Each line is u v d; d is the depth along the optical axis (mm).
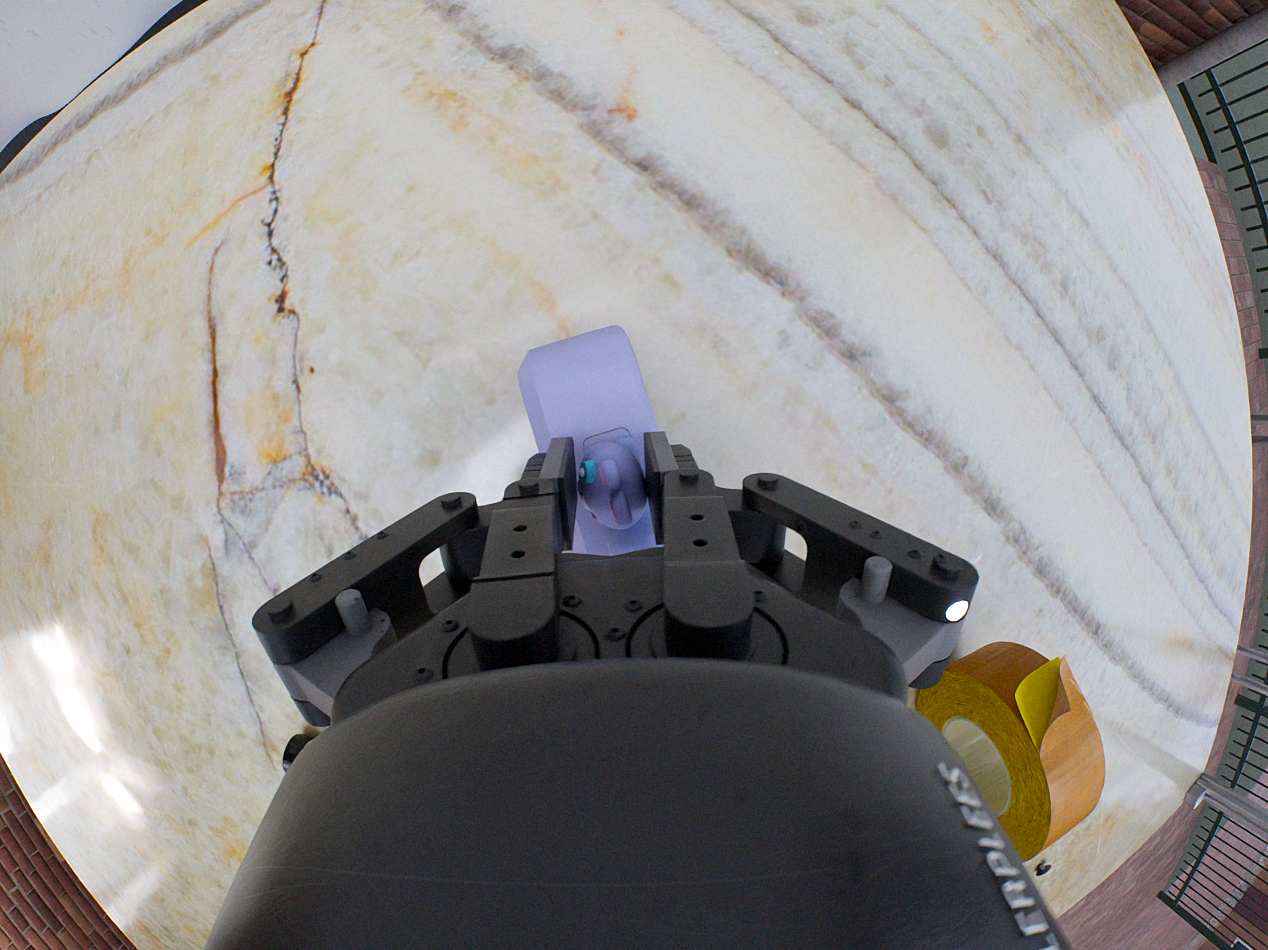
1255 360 1380
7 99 136
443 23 225
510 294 244
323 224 231
